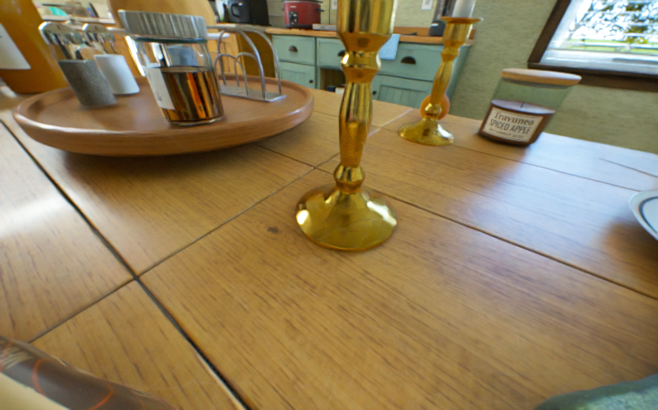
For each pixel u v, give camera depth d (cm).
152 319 12.1
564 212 21.7
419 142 34.0
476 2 143.6
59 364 6.0
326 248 16.7
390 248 17.0
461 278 15.1
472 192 23.9
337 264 15.6
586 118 141.0
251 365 10.7
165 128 24.8
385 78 154.5
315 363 10.8
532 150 34.2
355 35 11.1
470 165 29.1
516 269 15.9
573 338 12.3
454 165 28.8
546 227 19.8
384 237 17.2
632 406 7.4
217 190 22.0
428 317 12.9
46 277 13.8
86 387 5.3
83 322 11.8
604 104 134.2
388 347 11.6
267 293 13.6
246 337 11.6
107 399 5.2
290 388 10.0
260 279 14.4
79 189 21.1
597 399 7.6
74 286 13.4
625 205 23.2
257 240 17.0
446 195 23.2
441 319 12.8
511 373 10.9
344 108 13.9
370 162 28.4
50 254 15.2
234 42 195.7
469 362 11.2
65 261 14.8
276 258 15.8
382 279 14.8
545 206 22.4
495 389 10.4
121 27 49.5
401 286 14.4
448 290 14.4
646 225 18.0
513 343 12.0
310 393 9.9
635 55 120.3
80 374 5.8
